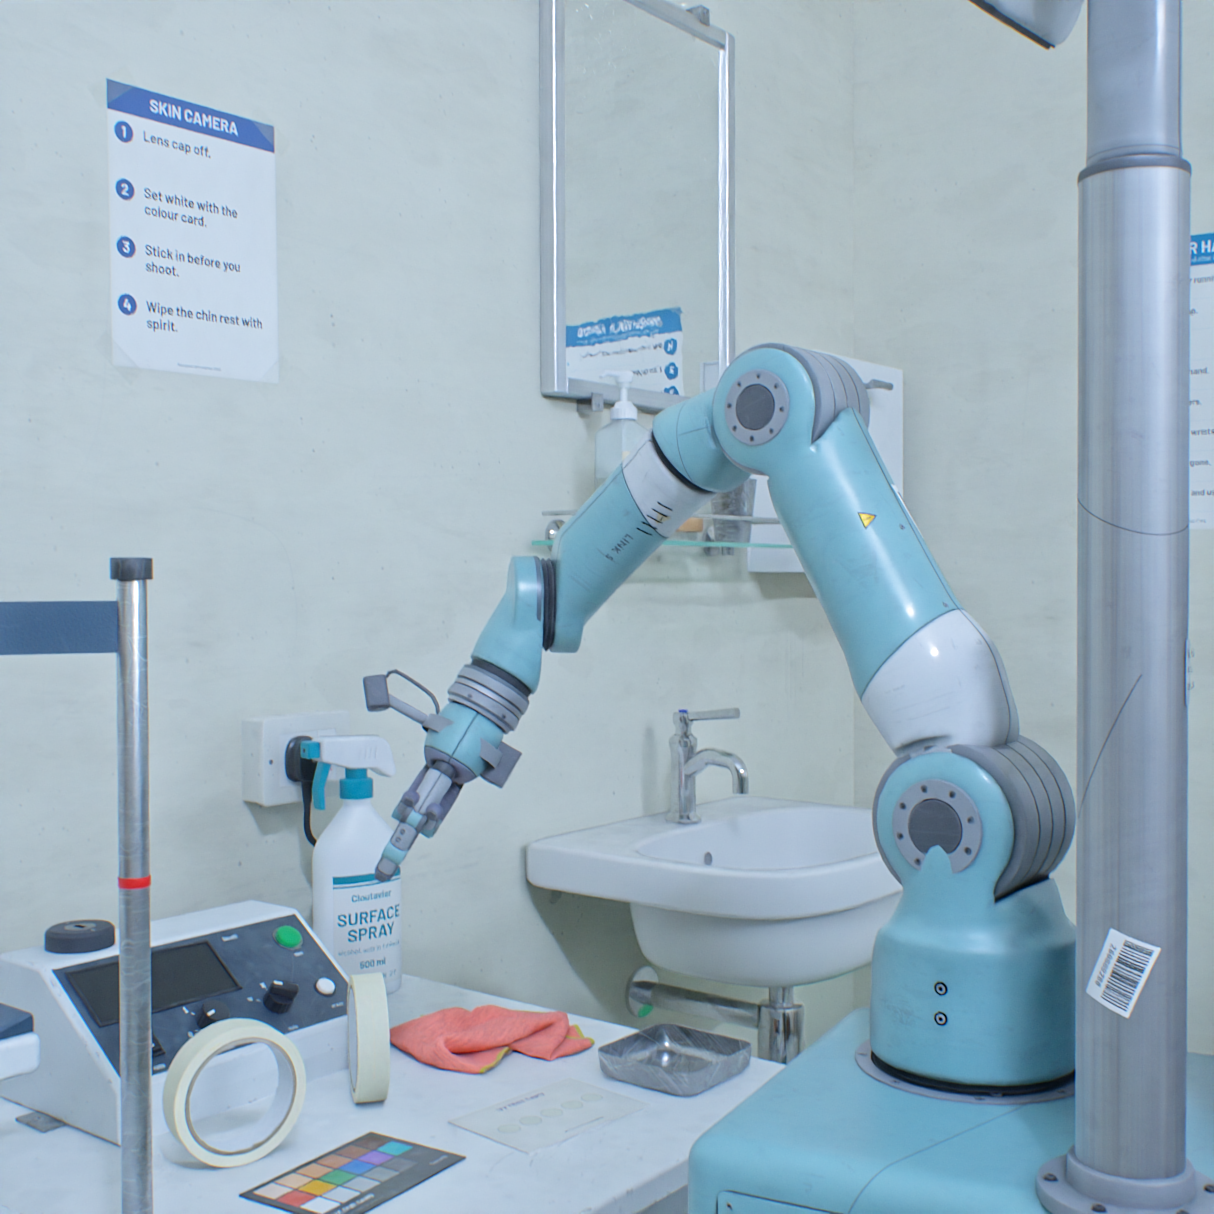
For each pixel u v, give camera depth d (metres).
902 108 2.359
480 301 1.716
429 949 1.660
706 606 2.090
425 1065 1.232
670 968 1.694
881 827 0.911
